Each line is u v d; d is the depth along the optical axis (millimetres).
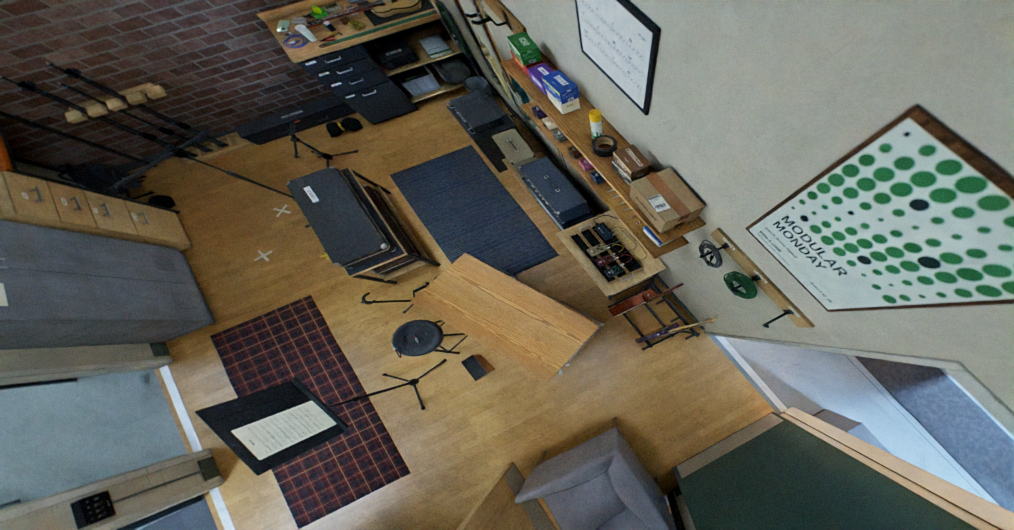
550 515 2385
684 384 2666
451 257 2938
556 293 2866
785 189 814
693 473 2276
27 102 2405
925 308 702
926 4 396
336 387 2604
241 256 2909
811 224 799
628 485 1838
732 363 2721
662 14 764
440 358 2689
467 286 1884
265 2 2474
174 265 2722
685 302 2667
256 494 2388
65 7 2086
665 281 2769
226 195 3079
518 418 2569
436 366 2636
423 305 1848
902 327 797
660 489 2280
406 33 3060
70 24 2159
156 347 2609
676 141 1093
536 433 2540
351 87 2845
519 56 1420
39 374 2032
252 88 2958
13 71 2238
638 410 2602
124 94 2565
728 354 2742
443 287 1880
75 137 2676
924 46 423
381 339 2724
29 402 2536
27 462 2419
